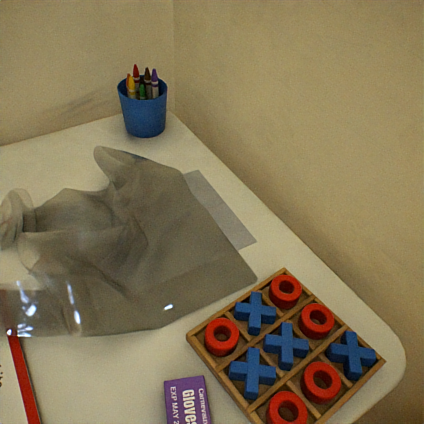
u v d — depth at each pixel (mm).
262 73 575
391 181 460
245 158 697
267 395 399
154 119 668
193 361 433
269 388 404
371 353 423
